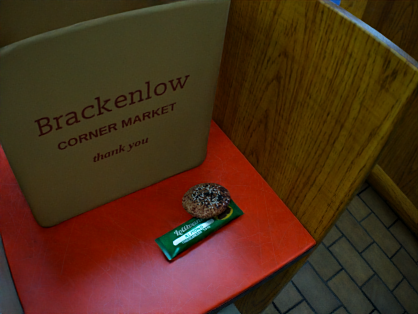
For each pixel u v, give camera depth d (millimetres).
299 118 453
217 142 614
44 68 297
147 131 446
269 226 511
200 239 473
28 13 397
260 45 467
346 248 1203
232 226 504
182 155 527
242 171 577
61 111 344
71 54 305
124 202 508
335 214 451
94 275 424
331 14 343
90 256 442
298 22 390
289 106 462
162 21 340
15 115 308
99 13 467
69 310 385
